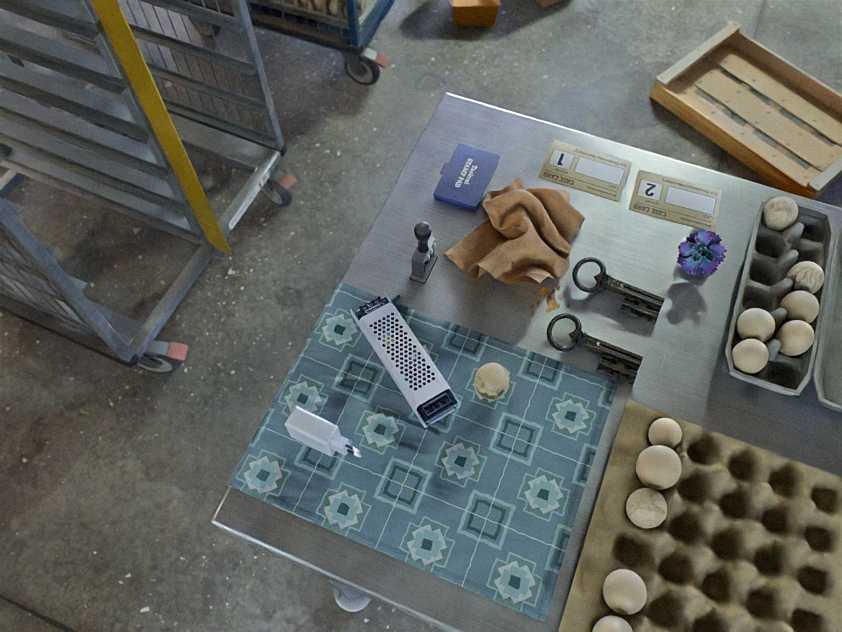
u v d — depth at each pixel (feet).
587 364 3.034
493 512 2.737
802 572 2.613
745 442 2.864
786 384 2.963
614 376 3.007
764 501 2.664
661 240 3.336
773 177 6.973
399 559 2.657
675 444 2.734
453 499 2.762
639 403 2.948
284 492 2.781
